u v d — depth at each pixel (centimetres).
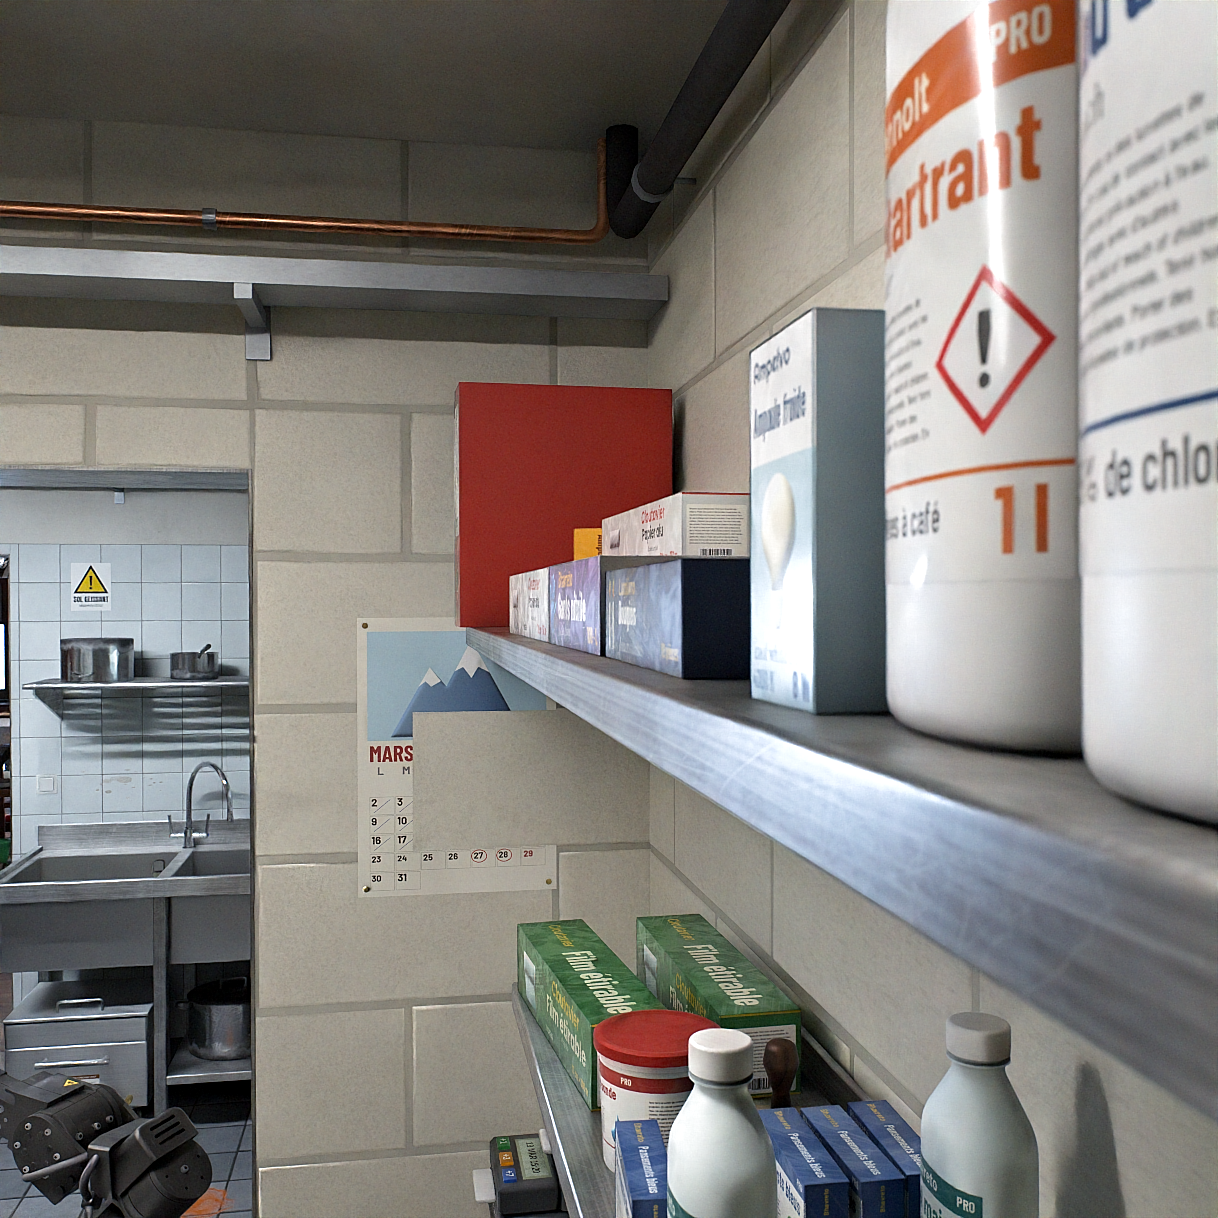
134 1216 96.8
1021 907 17.9
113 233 172.0
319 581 177.5
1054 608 23.8
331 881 178.1
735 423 137.7
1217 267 15.9
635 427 158.8
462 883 181.4
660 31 145.3
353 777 178.6
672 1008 119.0
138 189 172.5
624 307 173.0
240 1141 410.6
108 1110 103.9
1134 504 17.7
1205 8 16.1
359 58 152.3
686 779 39.0
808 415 33.9
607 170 175.1
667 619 51.7
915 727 28.2
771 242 124.0
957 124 25.6
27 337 170.1
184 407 174.0
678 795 166.6
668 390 159.7
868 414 33.8
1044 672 23.9
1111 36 18.3
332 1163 178.5
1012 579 24.3
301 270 160.2
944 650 26.2
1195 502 16.4
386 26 143.9
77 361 171.3
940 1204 64.6
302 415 176.9
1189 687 16.5
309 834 177.5
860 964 100.7
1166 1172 60.4
